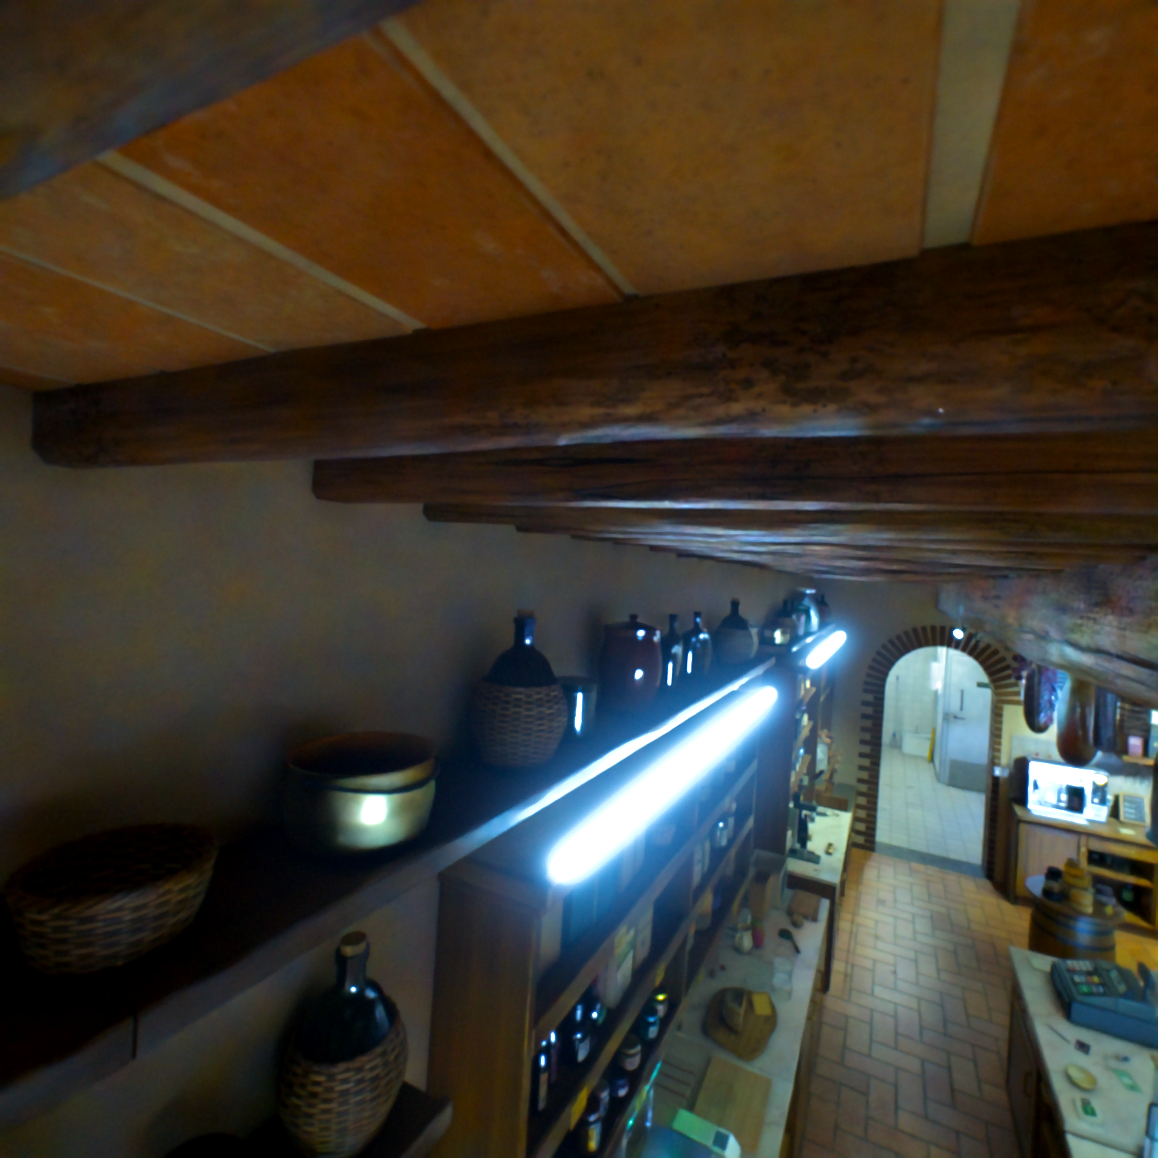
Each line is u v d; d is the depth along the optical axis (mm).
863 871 6145
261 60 116
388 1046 906
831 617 6918
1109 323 234
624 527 1012
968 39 162
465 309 356
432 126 205
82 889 652
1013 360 248
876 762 6634
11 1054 481
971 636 6285
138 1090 765
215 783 835
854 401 278
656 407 319
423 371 391
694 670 2373
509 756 1201
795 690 4295
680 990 2141
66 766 681
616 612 2026
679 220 252
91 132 131
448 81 189
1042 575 1932
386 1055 897
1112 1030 2775
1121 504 481
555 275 306
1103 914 4139
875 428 302
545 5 158
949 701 9148
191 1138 829
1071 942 4161
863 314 276
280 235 285
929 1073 3608
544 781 1160
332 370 430
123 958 571
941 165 211
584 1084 1417
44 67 104
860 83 175
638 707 1754
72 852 648
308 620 957
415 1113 960
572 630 1755
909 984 4415
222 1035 862
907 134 194
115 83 106
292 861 817
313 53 121
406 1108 968
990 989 4413
